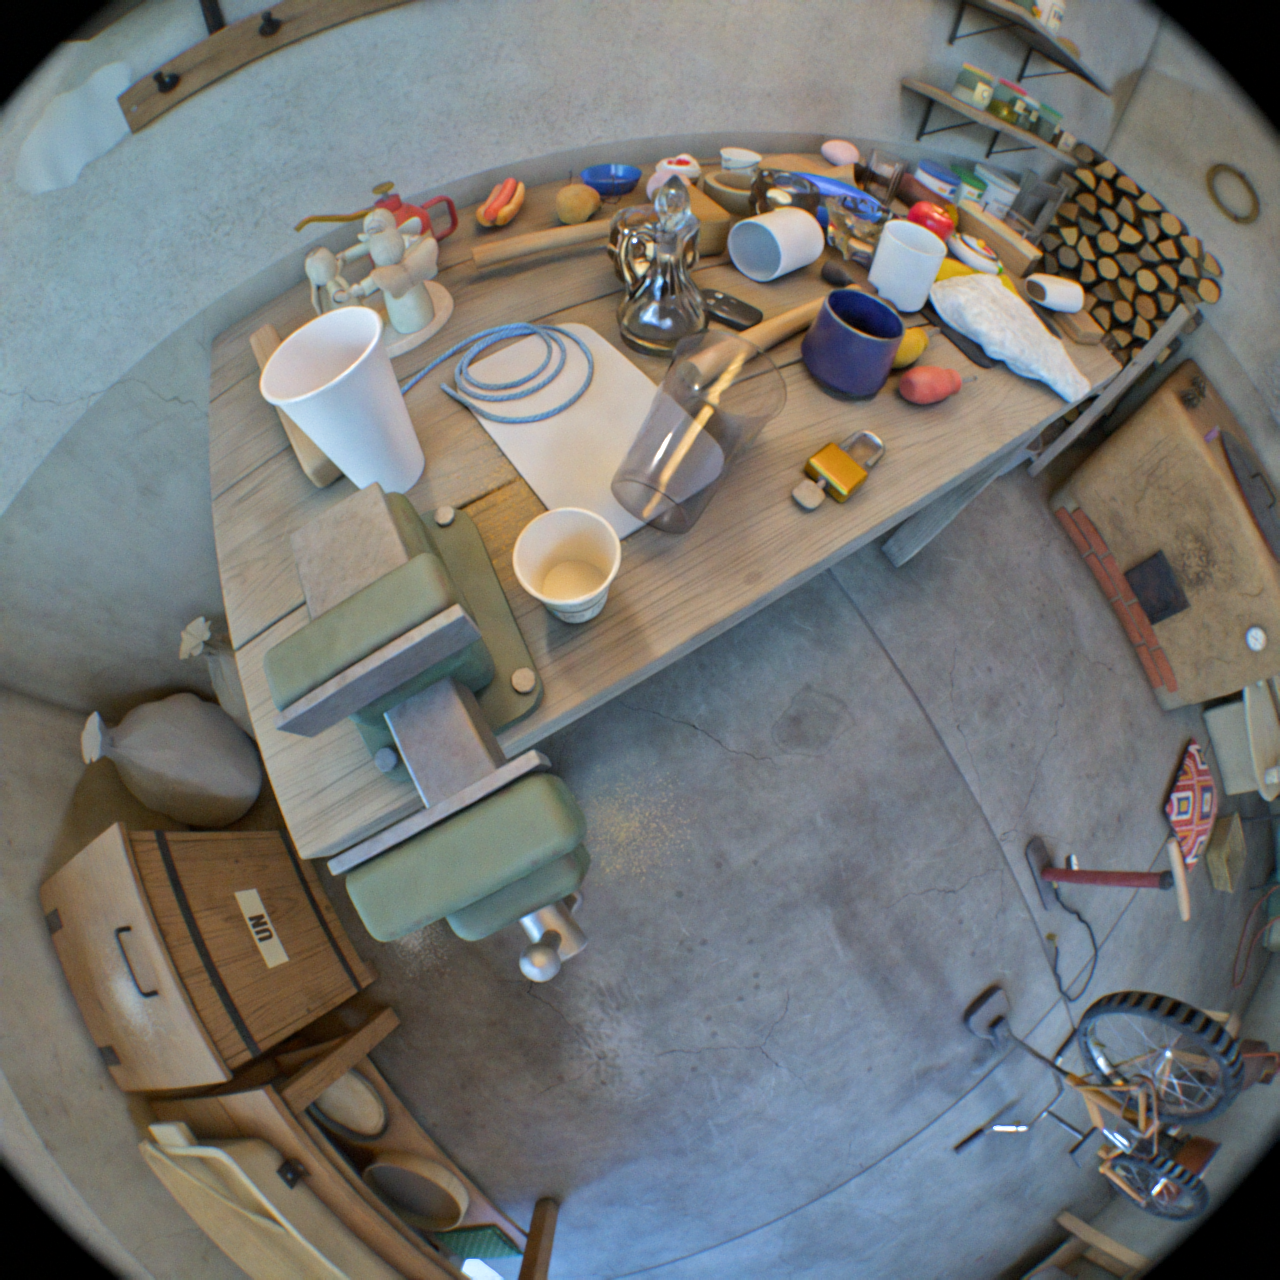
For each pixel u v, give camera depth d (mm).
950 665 1214
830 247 505
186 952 472
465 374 397
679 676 1197
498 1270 593
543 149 498
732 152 518
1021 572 1312
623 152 553
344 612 193
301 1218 252
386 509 251
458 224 512
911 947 983
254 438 393
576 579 339
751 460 380
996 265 510
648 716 1167
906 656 1220
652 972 982
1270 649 626
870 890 1036
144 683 889
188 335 431
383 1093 717
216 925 578
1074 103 440
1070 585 1306
